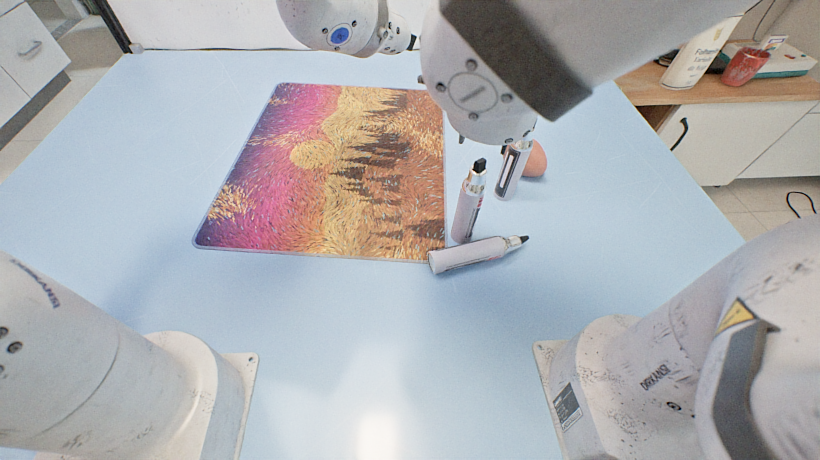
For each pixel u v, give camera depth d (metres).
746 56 1.038
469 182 0.403
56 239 0.479
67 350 0.181
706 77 1.142
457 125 0.285
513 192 0.528
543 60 0.130
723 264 0.210
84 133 0.623
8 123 1.674
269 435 0.339
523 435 0.343
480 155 0.606
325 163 0.583
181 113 0.666
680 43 0.119
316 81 0.748
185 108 0.677
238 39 0.815
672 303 0.241
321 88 0.728
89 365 0.196
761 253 0.179
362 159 0.591
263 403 0.357
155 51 0.816
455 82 0.162
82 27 2.452
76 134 0.621
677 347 0.228
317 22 0.327
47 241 0.477
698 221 0.520
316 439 0.338
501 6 0.121
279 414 0.351
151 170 0.567
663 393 0.249
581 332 0.332
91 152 0.592
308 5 0.316
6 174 1.541
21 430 0.179
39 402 0.176
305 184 0.551
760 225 1.435
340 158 0.592
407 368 0.380
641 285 0.450
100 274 0.447
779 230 0.184
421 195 0.541
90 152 0.592
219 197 0.531
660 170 0.589
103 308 0.418
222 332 0.402
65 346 0.180
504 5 0.121
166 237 0.485
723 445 0.122
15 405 0.167
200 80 0.741
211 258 0.464
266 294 0.433
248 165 0.577
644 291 0.445
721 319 0.172
